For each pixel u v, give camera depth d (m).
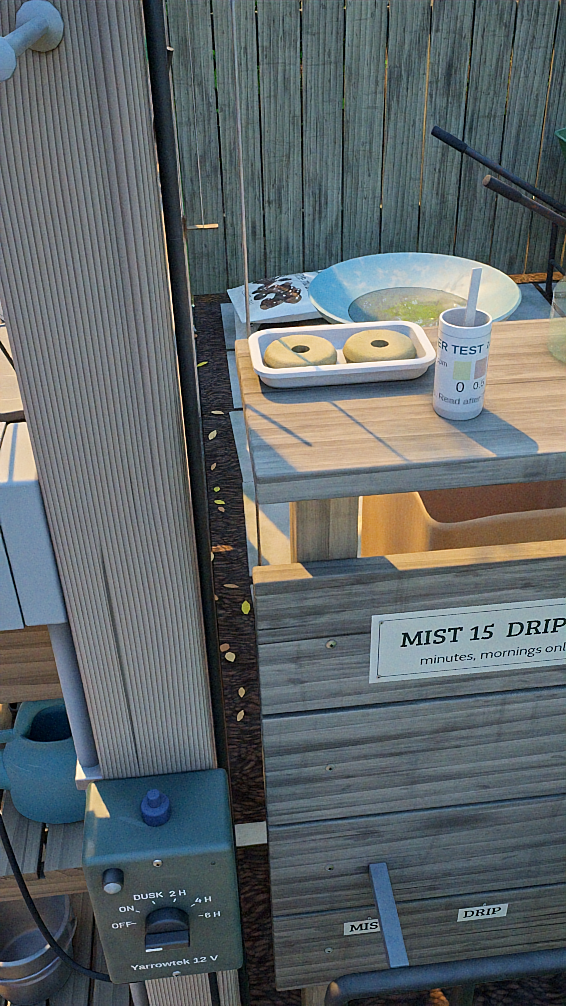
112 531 0.585
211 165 3.286
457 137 3.326
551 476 0.512
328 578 0.647
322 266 3.544
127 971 0.739
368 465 0.496
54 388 0.525
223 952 0.739
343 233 3.480
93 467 0.557
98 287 0.494
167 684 0.667
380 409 0.546
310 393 0.565
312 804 0.787
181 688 0.671
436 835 0.833
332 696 0.715
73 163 0.457
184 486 0.579
